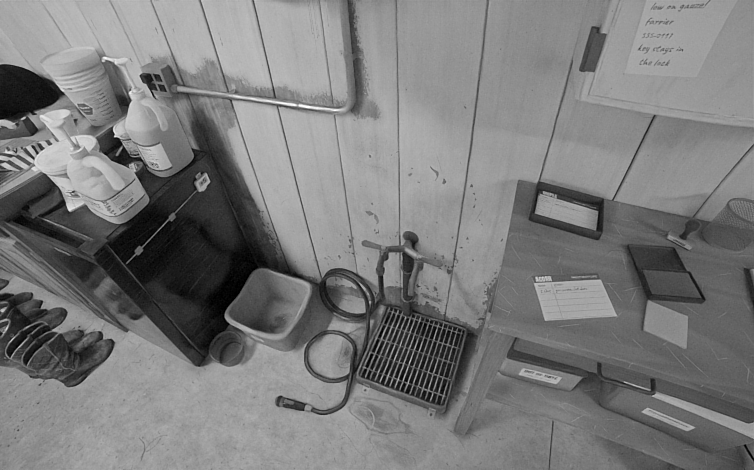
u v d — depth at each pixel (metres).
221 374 1.527
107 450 1.322
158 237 1.192
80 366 1.483
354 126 1.091
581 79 0.578
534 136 0.893
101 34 1.236
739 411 0.624
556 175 0.940
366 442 1.321
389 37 0.868
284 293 1.742
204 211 1.379
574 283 0.745
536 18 0.716
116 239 1.042
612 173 0.872
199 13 1.019
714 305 0.688
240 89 1.162
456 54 0.834
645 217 0.867
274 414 1.405
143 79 1.201
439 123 0.976
